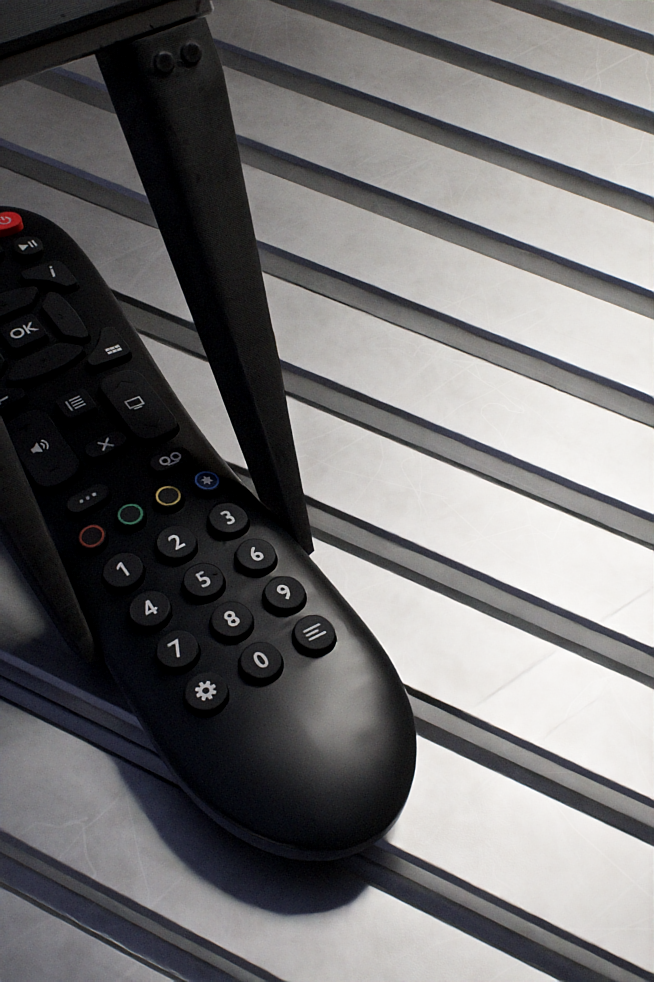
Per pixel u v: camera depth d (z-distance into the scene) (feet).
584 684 1.159
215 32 1.615
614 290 1.427
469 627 1.185
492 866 1.069
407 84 1.575
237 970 1.035
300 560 1.132
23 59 1.013
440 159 1.508
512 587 1.210
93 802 1.087
